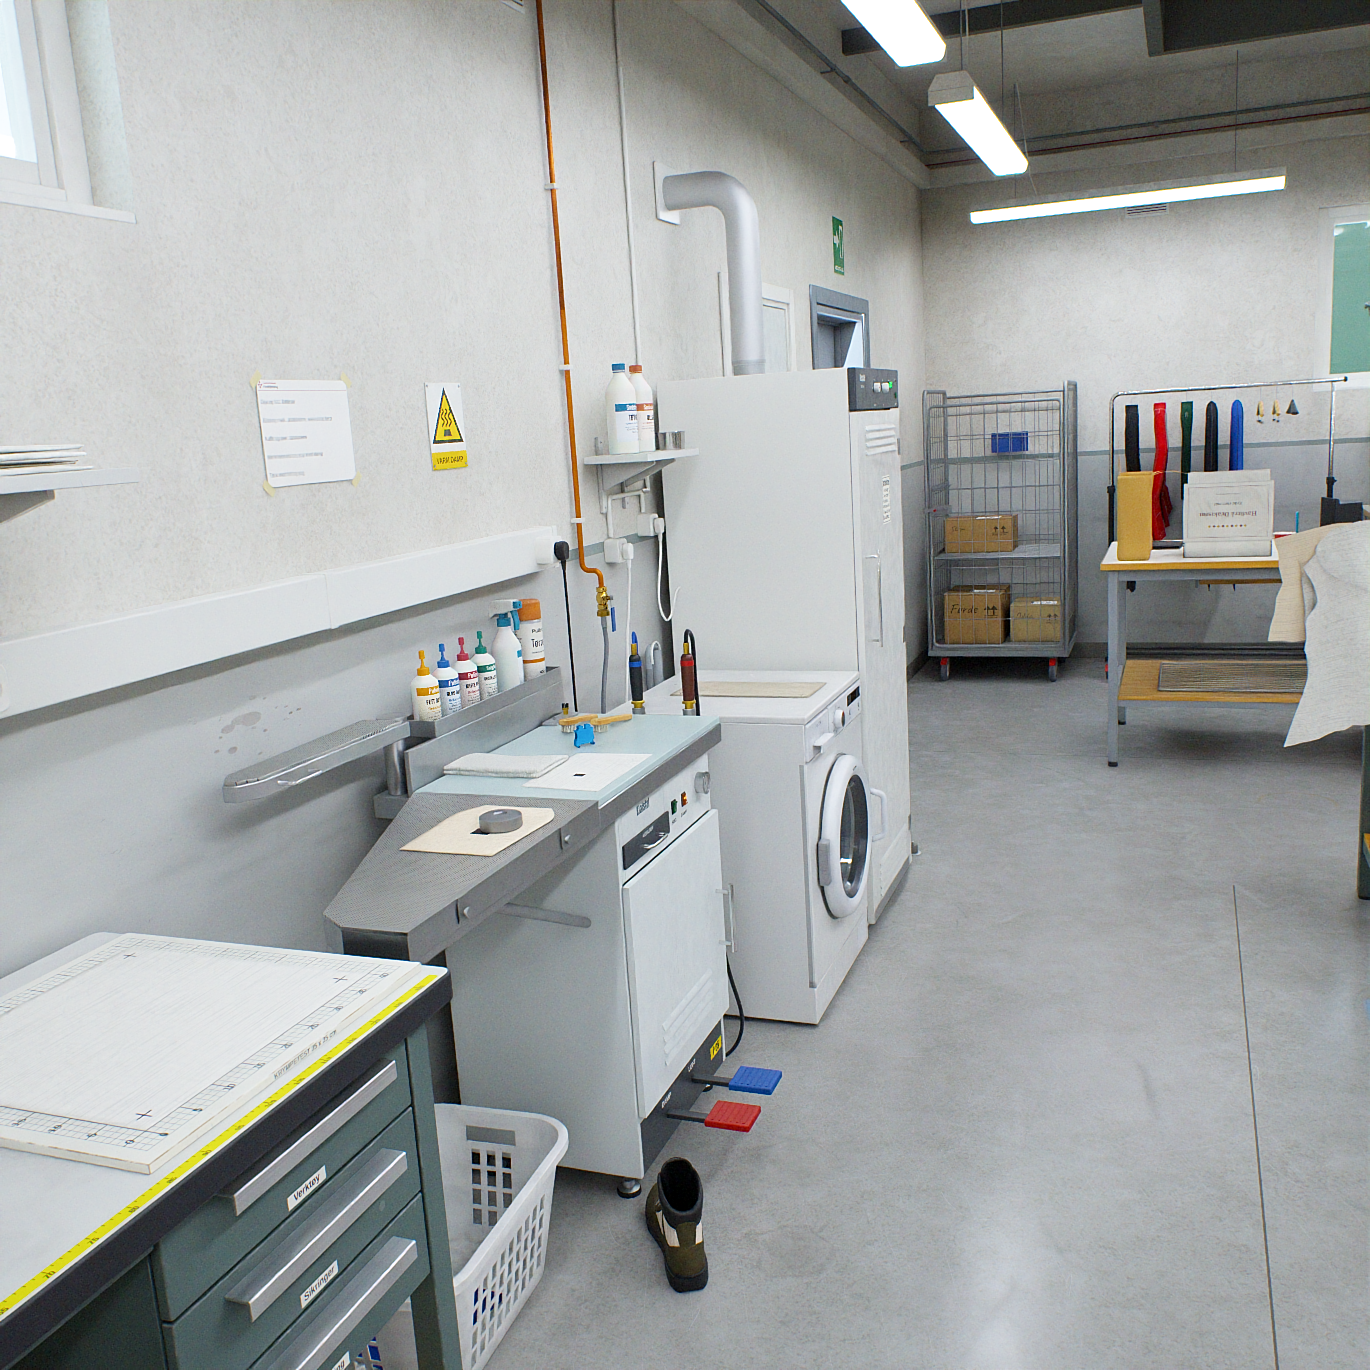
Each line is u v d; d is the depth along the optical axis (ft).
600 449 11.967
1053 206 22.739
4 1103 4.667
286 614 7.570
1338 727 10.887
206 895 7.272
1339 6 20.299
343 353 8.383
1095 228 25.177
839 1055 10.879
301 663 8.027
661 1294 8.027
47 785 6.244
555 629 11.256
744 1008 11.567
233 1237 4.593
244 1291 4.572
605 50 12.055
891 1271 8.105
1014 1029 11.138
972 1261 8.151
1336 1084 9.940
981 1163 9.199
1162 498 24.739
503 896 6.836
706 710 11.288
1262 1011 11.178
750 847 11.223
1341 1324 7.404
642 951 8.712
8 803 6.038
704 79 14.505
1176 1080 10.145
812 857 11.093
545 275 10.993
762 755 11.007
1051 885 14.395
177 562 7.029
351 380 8.467
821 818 11.478
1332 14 20.353
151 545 6.851
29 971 5.985
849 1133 9.690
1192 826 16.054
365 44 8.561
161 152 6.880
